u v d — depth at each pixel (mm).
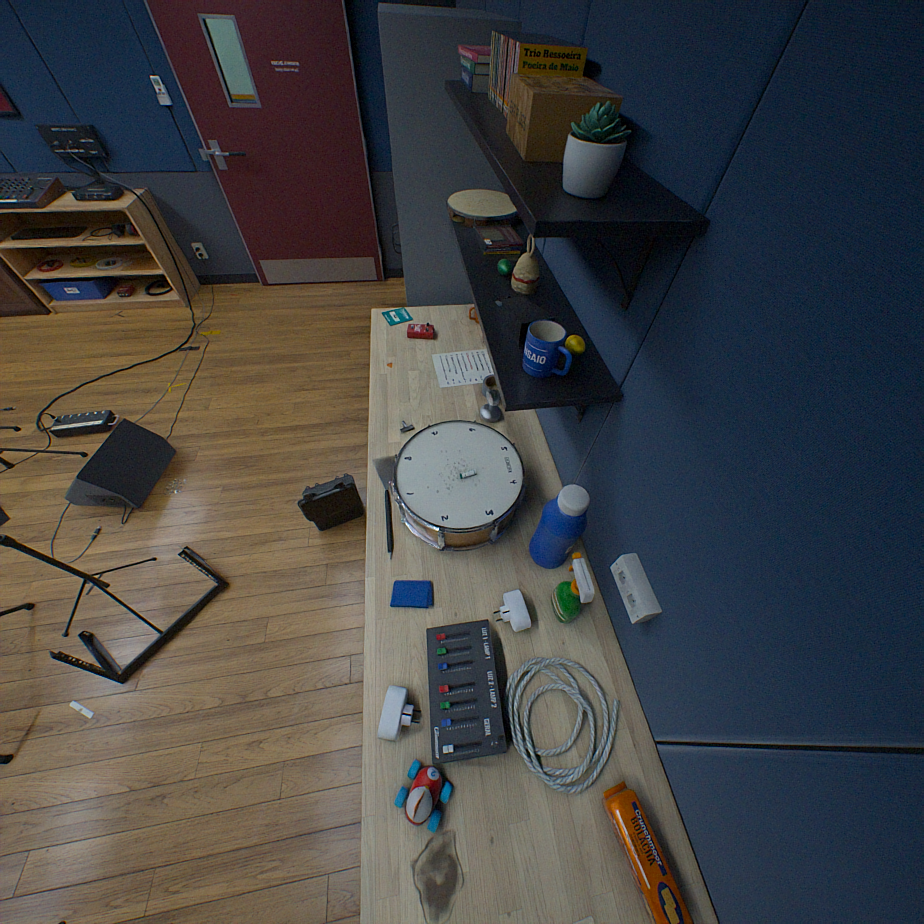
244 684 1554
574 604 849
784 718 478
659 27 578
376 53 2484
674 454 644
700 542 601
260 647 1642
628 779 749
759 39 424
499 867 664
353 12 2325
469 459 1067
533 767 742
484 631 864
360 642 1678
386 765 742
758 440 479
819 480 409
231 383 2663
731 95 468
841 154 357
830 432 393
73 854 1225
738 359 497
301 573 1855
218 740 1435
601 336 856
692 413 592
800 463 428
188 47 2267
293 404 2569
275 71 2415
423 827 690
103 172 2735
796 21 389
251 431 2400
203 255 3234
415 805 638
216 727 1460
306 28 2293
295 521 2028
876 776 378
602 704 821
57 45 2214
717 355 532
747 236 466
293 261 3359
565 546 899
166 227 3018
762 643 502
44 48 2214
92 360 2736
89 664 1419
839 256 368
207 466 2215
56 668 1547
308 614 1738
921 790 341
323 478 2208
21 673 1528
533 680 849
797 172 399
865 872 395
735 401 509
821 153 374
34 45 2200
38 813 1279
